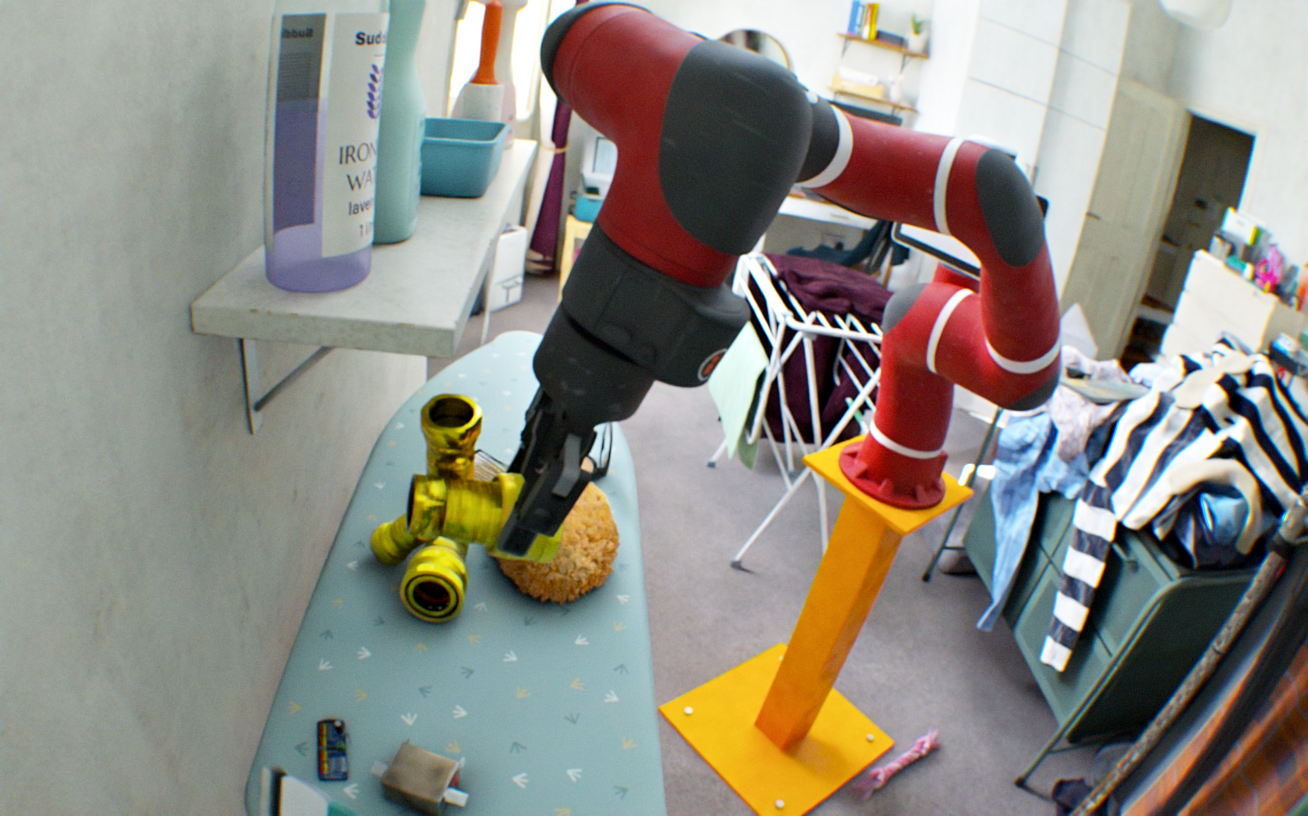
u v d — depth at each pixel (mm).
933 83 3533
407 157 541
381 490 853
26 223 235
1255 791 479
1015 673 1858
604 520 754
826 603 1386
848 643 1440
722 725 1619
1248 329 2734
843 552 1332
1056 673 1538
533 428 473
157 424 398
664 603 1986
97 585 324
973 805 1444
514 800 529
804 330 1775
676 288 390
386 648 645
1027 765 1551
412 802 495
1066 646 1463
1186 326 3237
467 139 816
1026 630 1706
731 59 350
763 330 2511
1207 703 662
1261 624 602
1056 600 1603
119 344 341
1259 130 2821
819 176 649
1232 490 1121
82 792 277
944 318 983
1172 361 1351
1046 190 3457
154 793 366
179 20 326
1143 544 1319
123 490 357
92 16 241
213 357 477
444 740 568
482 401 1073
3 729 216
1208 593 1232
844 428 2397
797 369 2498
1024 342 782
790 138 360
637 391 444
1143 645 1286
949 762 1566
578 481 430
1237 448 1102
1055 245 3616
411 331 445
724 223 373
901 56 3652
